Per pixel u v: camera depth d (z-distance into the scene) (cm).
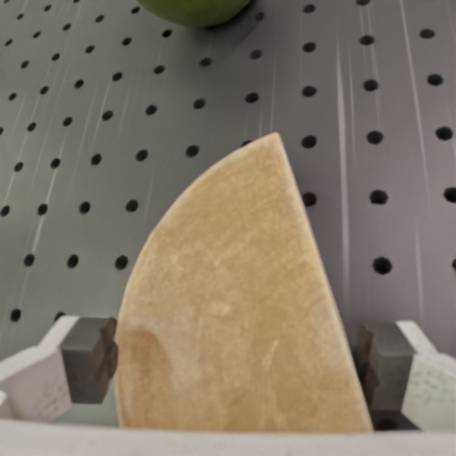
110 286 15.1
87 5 23.0
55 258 16.4
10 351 15.4
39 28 23.7
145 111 18.1
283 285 10.2
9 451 5.1
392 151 13.8
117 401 10.6
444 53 14.6
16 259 17.1
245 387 9.5
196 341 10.4
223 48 18.1
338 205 13.7
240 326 10.2
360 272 12.6
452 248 12.0
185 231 11.9
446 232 12.2
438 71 14.4
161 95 18.1
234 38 18.2
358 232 13.1
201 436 5.7
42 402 8.7
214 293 10.8
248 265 10.8
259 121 16.0
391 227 12.8
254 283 10.5
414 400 8.9
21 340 15.4
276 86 16.4
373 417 11.0
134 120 18.0
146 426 10.0
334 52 16.2
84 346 9.1
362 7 16.7
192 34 19.1
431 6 15.6
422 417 8.8
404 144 13.8
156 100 18.1
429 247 12.2
